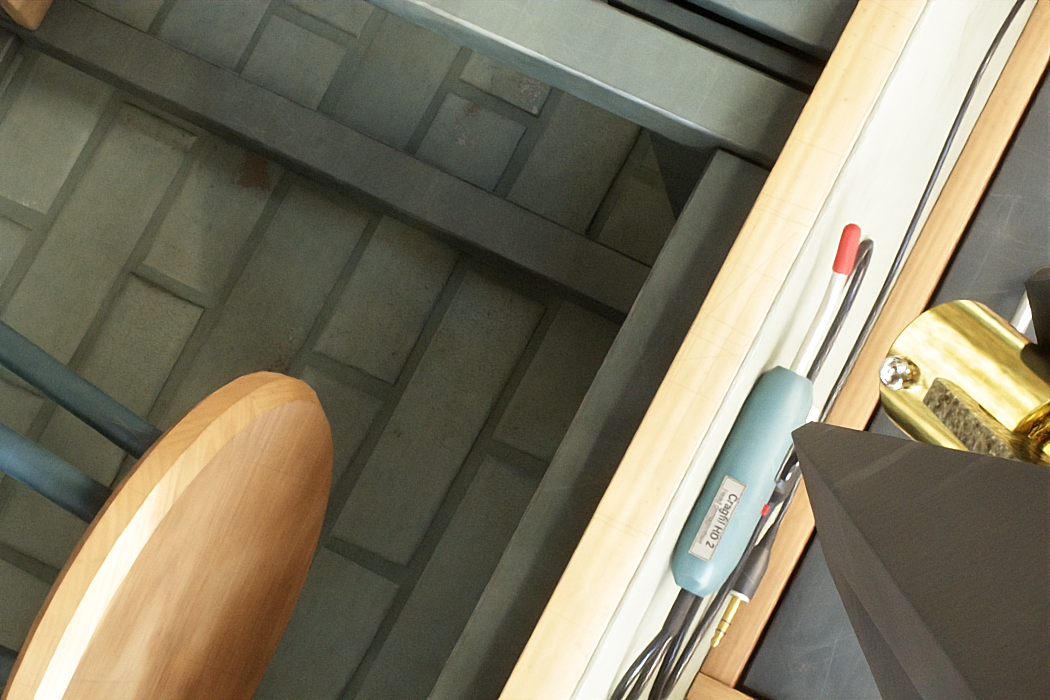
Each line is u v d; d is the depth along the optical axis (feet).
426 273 6.337
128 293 6.436
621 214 6.297
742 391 4.081
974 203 5.130
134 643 4.485
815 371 4.596
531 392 6.226
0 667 5.092
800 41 4.248
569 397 6.209
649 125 4.383
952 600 0.398
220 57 6.558
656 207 6.289
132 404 6.366
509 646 4.139
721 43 4.326
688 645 4.698
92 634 4.253
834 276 4.142
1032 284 0.541
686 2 4.515
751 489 4.092
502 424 6.218
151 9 6.614
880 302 4.981
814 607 5.008
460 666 4.143
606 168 6.332
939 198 5.140
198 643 4.814
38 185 6.549
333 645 6.156
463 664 4.143
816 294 4.322
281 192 6.456
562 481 4.190
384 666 6.128
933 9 4.143
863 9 4.130
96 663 4.340
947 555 0.418
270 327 6.367
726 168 4.273
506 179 6.378
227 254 6.430
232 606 4.892
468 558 6.158
